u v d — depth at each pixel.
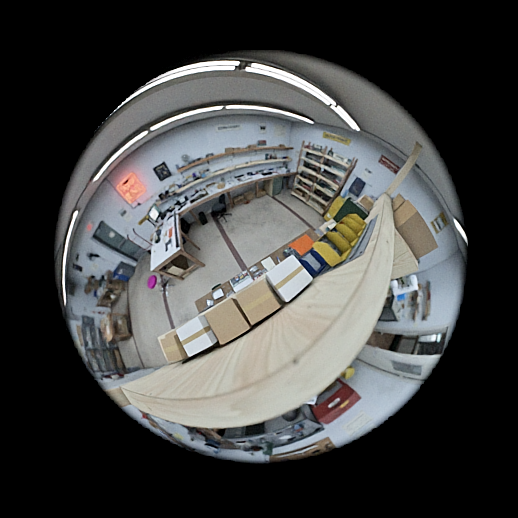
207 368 0.148
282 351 0.116
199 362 0.205
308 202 3.038
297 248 1.287
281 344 0.138
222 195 2.092
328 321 0.114
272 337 0.186
